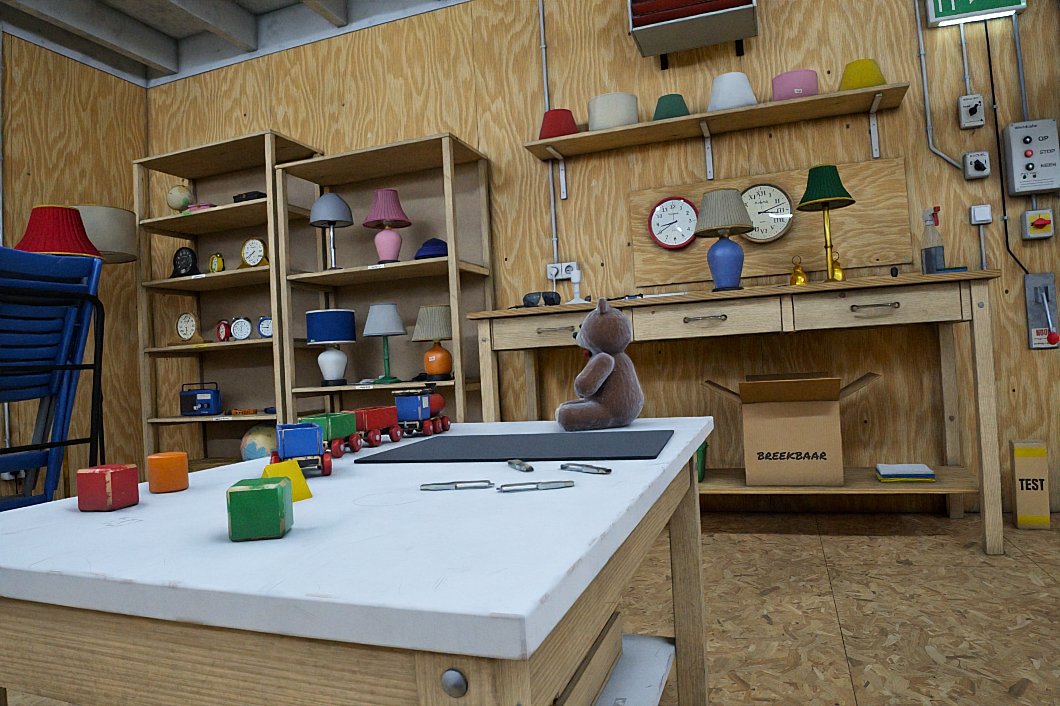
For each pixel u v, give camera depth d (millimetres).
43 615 490
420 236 3359
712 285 2910
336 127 3554
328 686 403
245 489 490
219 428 3788
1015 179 2453
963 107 2548
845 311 2214
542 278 3168
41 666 492
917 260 2642
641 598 1915
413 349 3371
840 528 2505
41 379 2380
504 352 3232
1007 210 2534
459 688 362
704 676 1187
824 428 2312
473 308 3262
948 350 2530
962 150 2586
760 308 2304
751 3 2538
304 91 3625
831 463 2304
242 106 3769
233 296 3755
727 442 2888
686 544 1198
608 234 3063
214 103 3839
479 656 330
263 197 3350
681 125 2776
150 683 453
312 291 3575
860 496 2710
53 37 3457
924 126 2631
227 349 3730
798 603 1793
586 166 3098
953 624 1576
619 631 1180
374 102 3477
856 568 2040
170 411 3943
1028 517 2300
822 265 2749
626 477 672
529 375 3099
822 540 2366
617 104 2823
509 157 3225
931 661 1401
